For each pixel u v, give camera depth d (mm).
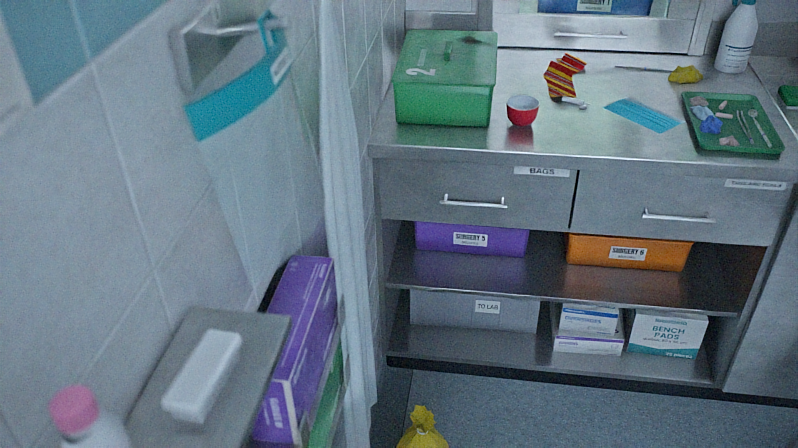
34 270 459
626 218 1667
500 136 1627
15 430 453
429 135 1638
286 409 854
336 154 1008
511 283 1955
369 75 1583
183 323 682
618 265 1992
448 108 1642
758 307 1767
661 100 1762
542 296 1908
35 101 448
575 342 2057
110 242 549
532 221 1715
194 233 705
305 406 909
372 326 1900
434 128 1666
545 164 1576
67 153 485
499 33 2041
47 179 465
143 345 615
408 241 2123
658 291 1915
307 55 1065
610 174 1602
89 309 527
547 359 2065
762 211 1599
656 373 2012
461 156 1597
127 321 584
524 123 1639
